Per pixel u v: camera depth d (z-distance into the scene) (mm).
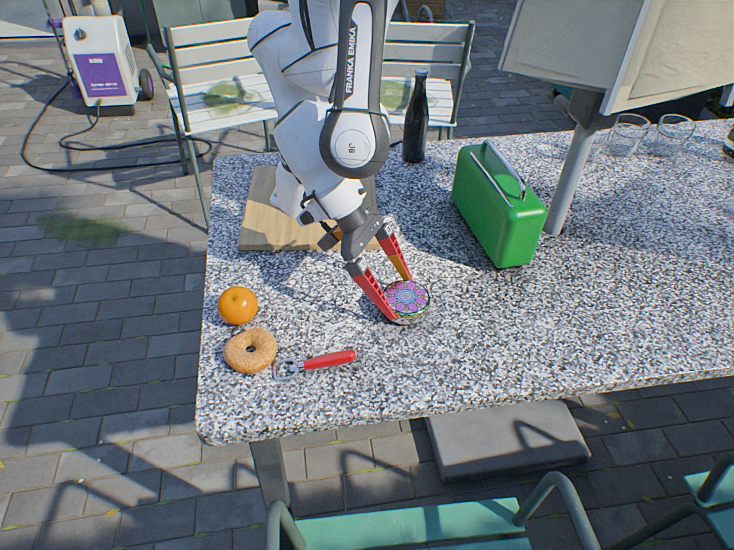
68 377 1745
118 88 2893
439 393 856
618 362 909
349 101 710
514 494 1491
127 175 2593
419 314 933
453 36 1837
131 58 2962
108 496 1468
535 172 1332
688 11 706
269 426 808
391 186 1276
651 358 916
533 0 804
